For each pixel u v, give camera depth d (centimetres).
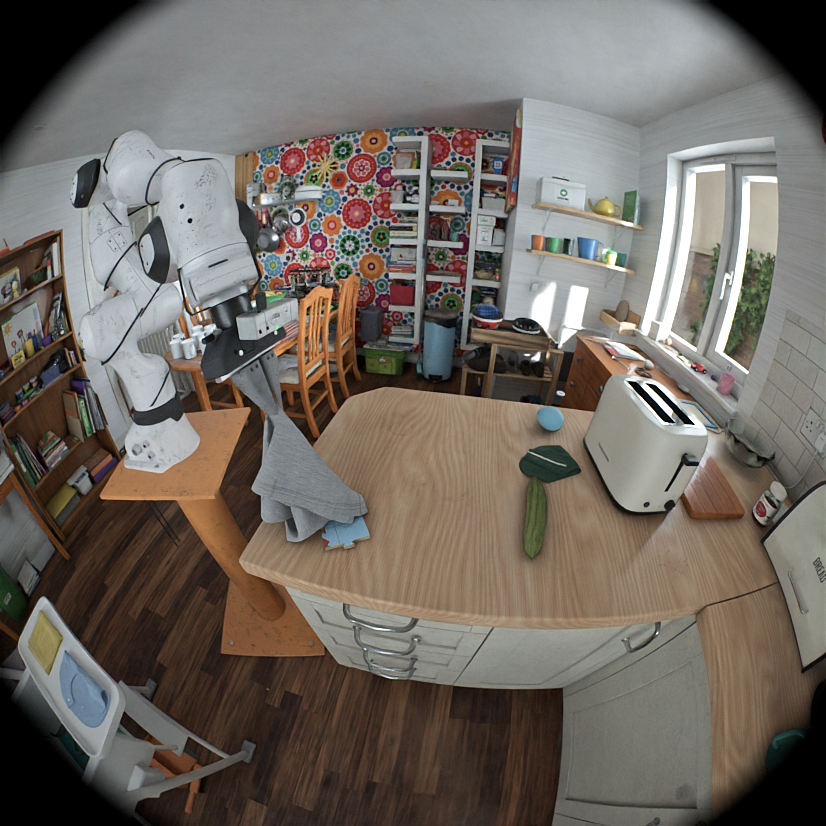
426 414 79.7
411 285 289.1
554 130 138.5
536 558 44.9
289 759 55.8
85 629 63.4
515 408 84.3
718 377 103.4
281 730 65.9
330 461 62.8
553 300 201.2
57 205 65.4
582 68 74.7
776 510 39.0
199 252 24.4
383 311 301.7
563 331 211.3
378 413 79.2
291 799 39.4
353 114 174.4
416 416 78.8
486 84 118.9
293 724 69.3
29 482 75.3
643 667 44.6
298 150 228.9
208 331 166.9
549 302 202.5
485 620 37.2
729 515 46.8
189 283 24.2
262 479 38.7
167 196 20.8
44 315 89.4
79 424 118.7
